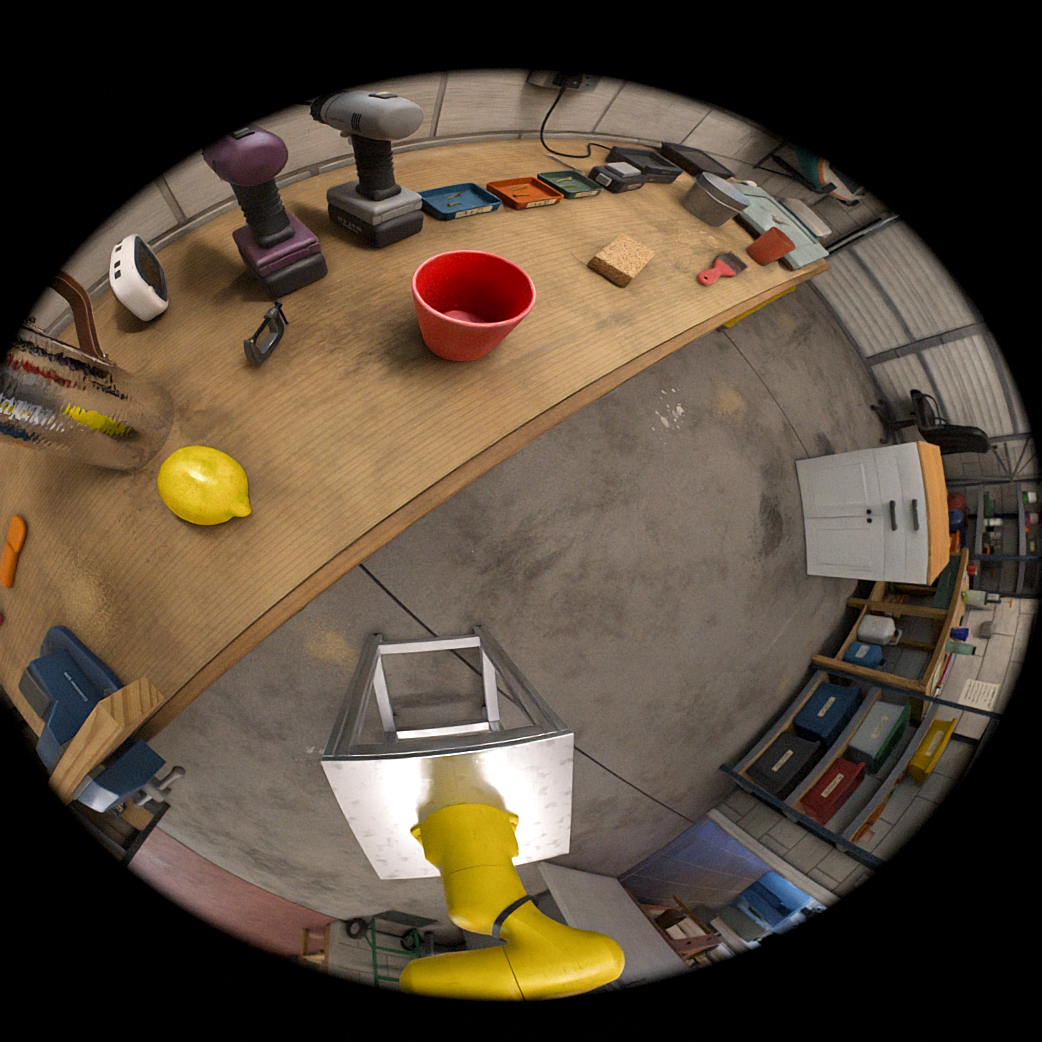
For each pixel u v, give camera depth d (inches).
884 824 25.45
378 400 12.60
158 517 10.43
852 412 75.74
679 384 57.09
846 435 73.45
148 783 7.73
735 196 15.08
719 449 59.01
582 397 14.55
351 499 12.42
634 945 26.69
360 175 7.99
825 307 78.12
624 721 54.38
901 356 65.78
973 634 39.31
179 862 30.69
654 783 56.83
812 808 37.18
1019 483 33.38
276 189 6.26
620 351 15.08
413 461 12.95
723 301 17.25
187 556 10.79
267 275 9.71
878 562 47.78
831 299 74.20
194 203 7.61
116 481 9.76
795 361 68.01
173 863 29.98
